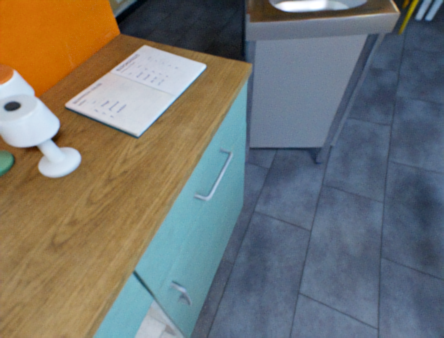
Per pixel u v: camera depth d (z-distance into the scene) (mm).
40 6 694
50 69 751
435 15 2651
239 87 756
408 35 2493
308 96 1295
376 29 1066
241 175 1170
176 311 828
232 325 1204
